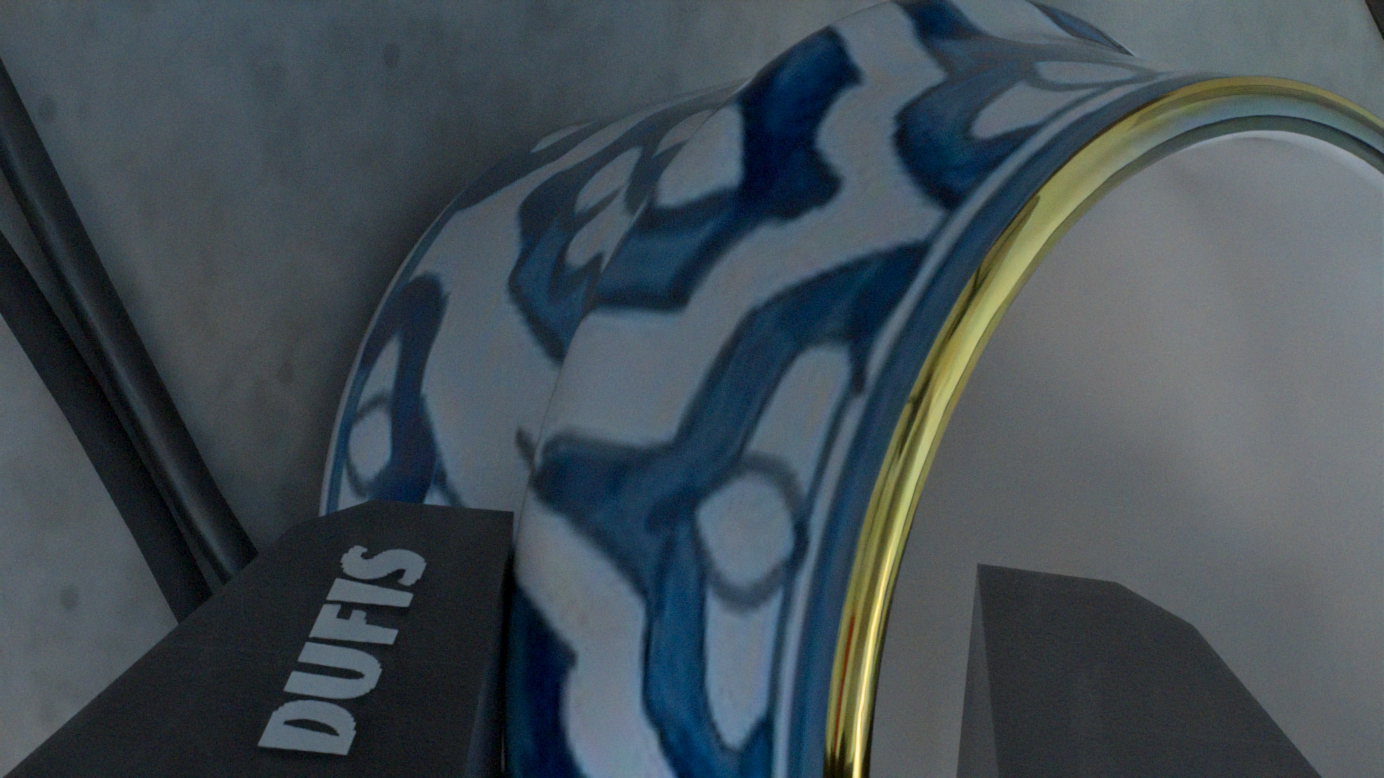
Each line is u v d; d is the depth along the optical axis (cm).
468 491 22.5
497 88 26.8
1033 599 20.9
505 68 26.9
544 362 22.0
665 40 27.8
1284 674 24.9
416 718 18.7
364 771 18.1
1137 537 26.0
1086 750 19.2
